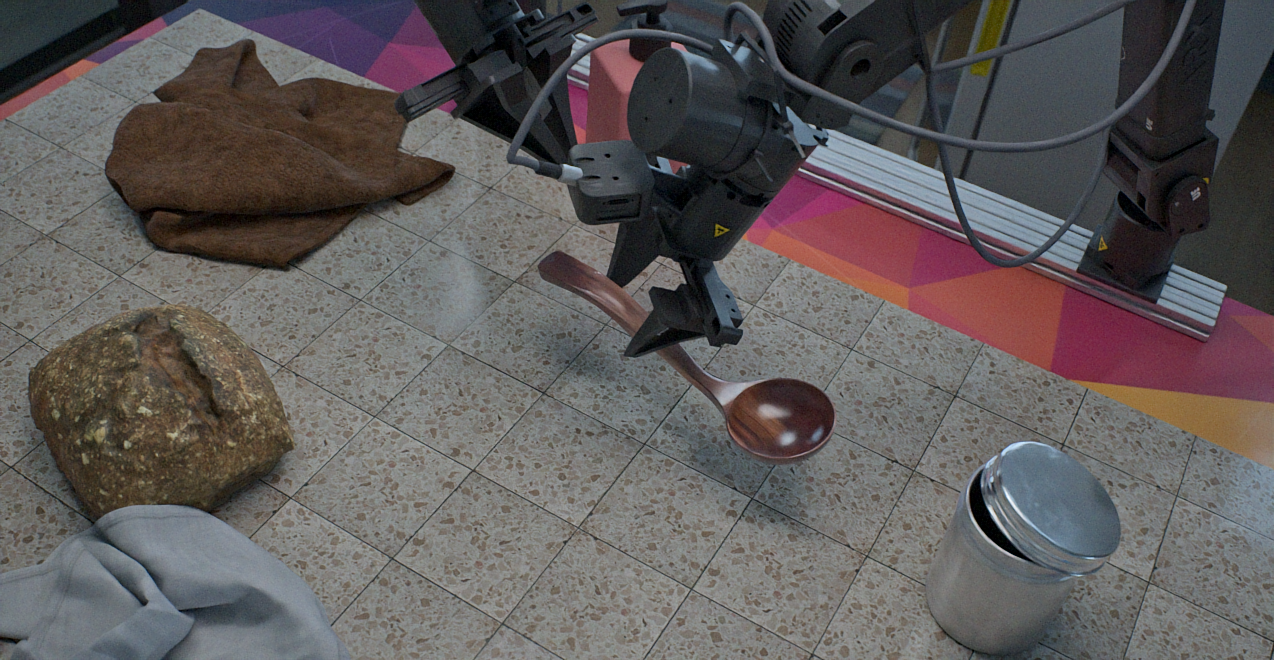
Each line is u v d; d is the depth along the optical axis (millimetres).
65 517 759
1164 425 886
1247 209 2565
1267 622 765
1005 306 970
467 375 873
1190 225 904
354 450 816
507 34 753
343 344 886
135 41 1161
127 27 2440
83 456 721
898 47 673
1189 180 865
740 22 2957
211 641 701
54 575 724
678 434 847
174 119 975
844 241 1015
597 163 711
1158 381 921
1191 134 847
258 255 930
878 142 2638
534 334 908
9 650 690
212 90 1021
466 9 746
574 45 1170
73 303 897
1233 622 764
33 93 1088
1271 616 769
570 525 784
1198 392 915
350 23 1209
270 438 765
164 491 725
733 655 724
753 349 913
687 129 655
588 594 747
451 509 786
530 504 794
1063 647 743
